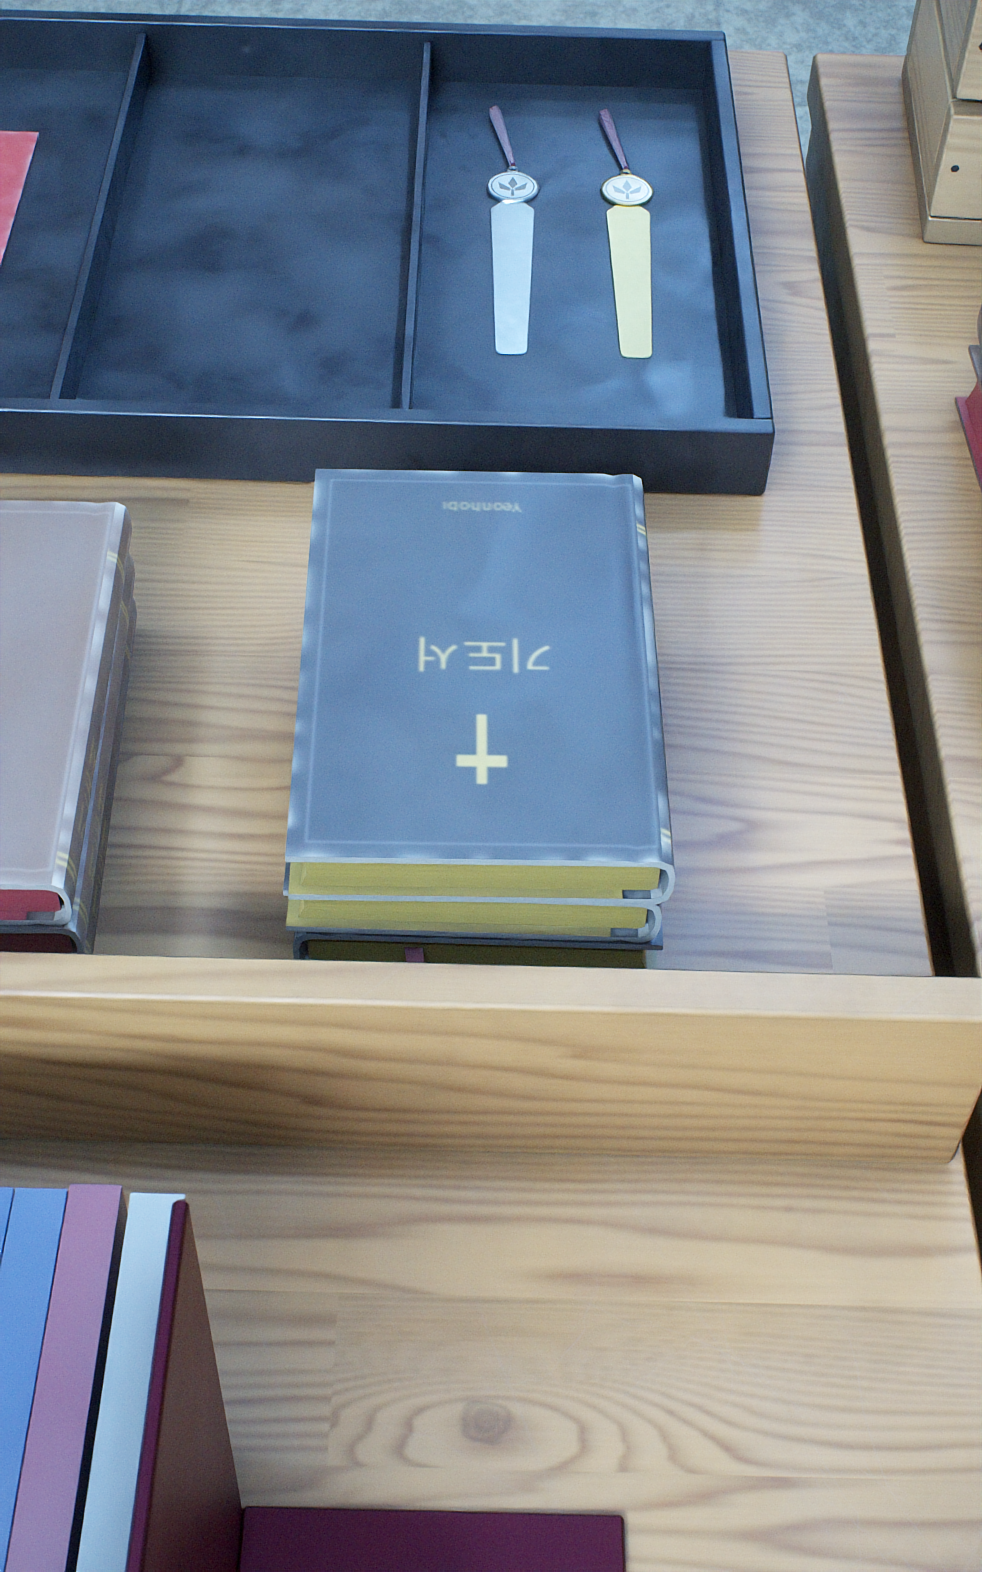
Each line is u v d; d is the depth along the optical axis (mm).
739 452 698
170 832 607
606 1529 470
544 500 599
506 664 555
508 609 569
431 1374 497
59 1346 367
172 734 633
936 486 720
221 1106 521
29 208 808
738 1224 526
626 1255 519
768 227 822
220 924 585
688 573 687
